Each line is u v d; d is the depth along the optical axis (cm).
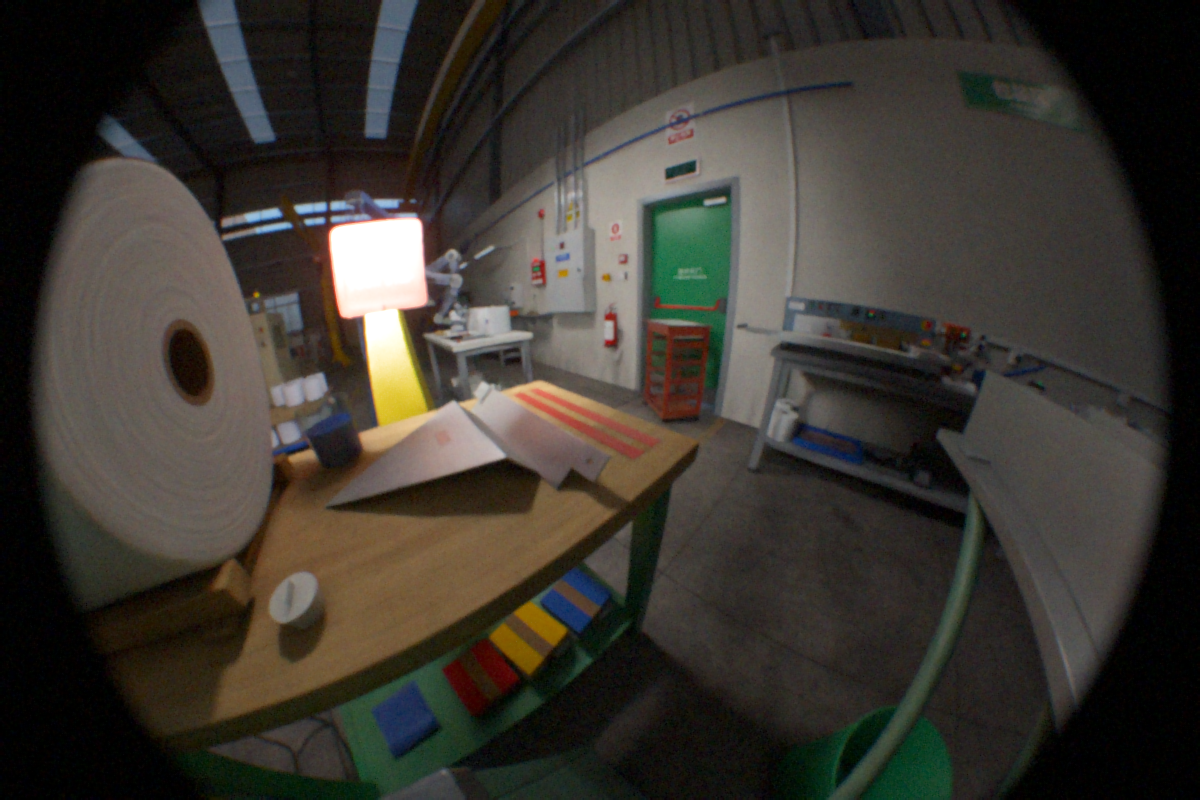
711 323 221.5
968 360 59.9
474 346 156.1
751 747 28.2
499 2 161.5
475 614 15.2
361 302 52.5
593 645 52.3
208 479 8.9
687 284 226.7
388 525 21.9
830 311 110.9
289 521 18.3
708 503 124.7
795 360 111.9
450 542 21.2
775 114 108.6
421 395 63.7
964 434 12.9
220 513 9.2
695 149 161.2
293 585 10.6
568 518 25.2
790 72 83.7
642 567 48.0
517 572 19.0
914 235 81.9
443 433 34.2
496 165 392.2
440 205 730.2
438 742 23.7
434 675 38.9
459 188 578.1
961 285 68.4
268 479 19.4
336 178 723.9
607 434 42.0
